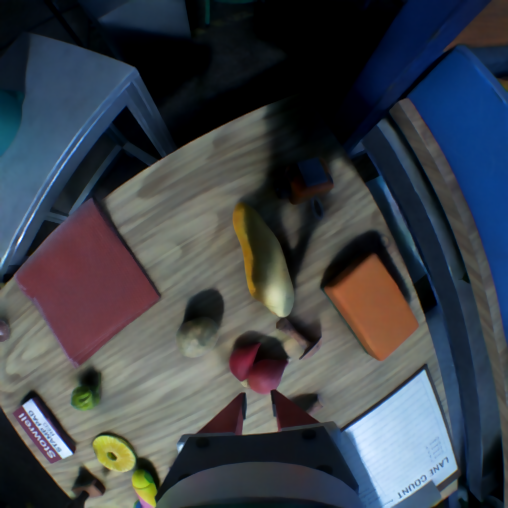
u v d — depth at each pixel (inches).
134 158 42.20
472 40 4.07
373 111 8.59
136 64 35.40
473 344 16.53
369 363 11.66
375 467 12.32
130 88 13.21
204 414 12.36
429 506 12.95
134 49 31.58
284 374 11.90
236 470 2.24
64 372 12.48
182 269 11.48
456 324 15.27
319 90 38.70
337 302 10.08
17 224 13.63
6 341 12.49
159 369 12.15
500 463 18.11
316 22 35.73
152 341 11.98
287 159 10.61
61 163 13.38
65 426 13.00
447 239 15.61
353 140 12.04
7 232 13.73
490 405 17.18
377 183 22.64
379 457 12.21
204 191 10.98
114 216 11.29
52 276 11.44
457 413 45.92
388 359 11.59
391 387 11.78
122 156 42.21
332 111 39.25
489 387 16.94
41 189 13.37
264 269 9.59
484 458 18.03
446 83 5.81
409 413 11.78
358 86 8.05
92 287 11.54
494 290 9.06
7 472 55.13
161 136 20.86
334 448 3.15
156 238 11.35
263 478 2.06
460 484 48.97
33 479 54.36
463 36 4.10
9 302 12.15
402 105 8.22
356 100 8.79
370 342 9.90
